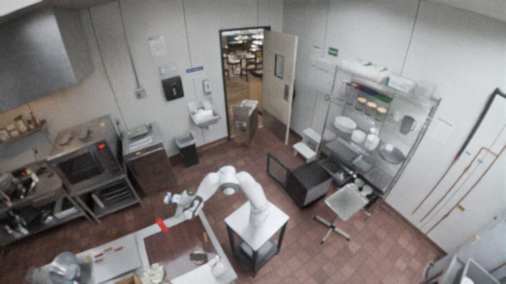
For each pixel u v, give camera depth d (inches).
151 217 100.64
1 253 61.04
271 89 143.89
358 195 81.33
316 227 96.33
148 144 95.36
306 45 117.43
